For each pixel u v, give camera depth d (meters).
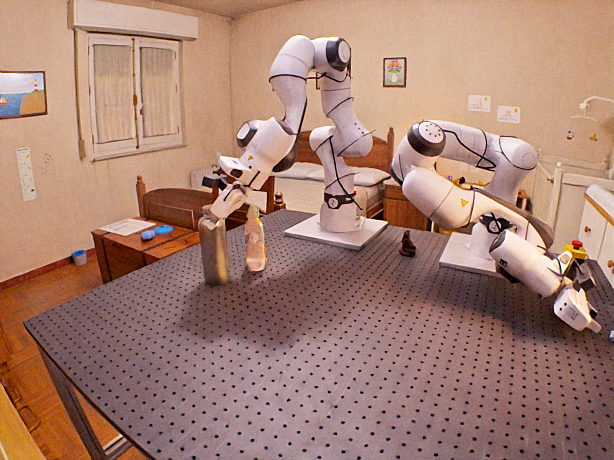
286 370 0.612
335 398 0.543
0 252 2.211
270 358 0.644
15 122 2.164
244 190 0.919
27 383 1.367
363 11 3.174
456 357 0.628
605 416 0.434
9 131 2.136
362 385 0.571
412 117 3.261
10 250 2.287
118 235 2.146
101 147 3.004
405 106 3.264
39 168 2.429
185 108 3.741
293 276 0.986
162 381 0.566
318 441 0.458
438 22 2.849
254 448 0.443
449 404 0.513
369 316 0.784
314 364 0.628
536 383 0.531
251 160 0.832
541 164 2.327
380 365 0.621
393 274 0.992
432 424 0.476
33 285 2.363
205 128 4.067
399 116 3.325
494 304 0.809
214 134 4.217
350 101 1.165
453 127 0.918
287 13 3.599
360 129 1.170
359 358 0.642
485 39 2.684
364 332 0.724
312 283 0.945
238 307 0.823
